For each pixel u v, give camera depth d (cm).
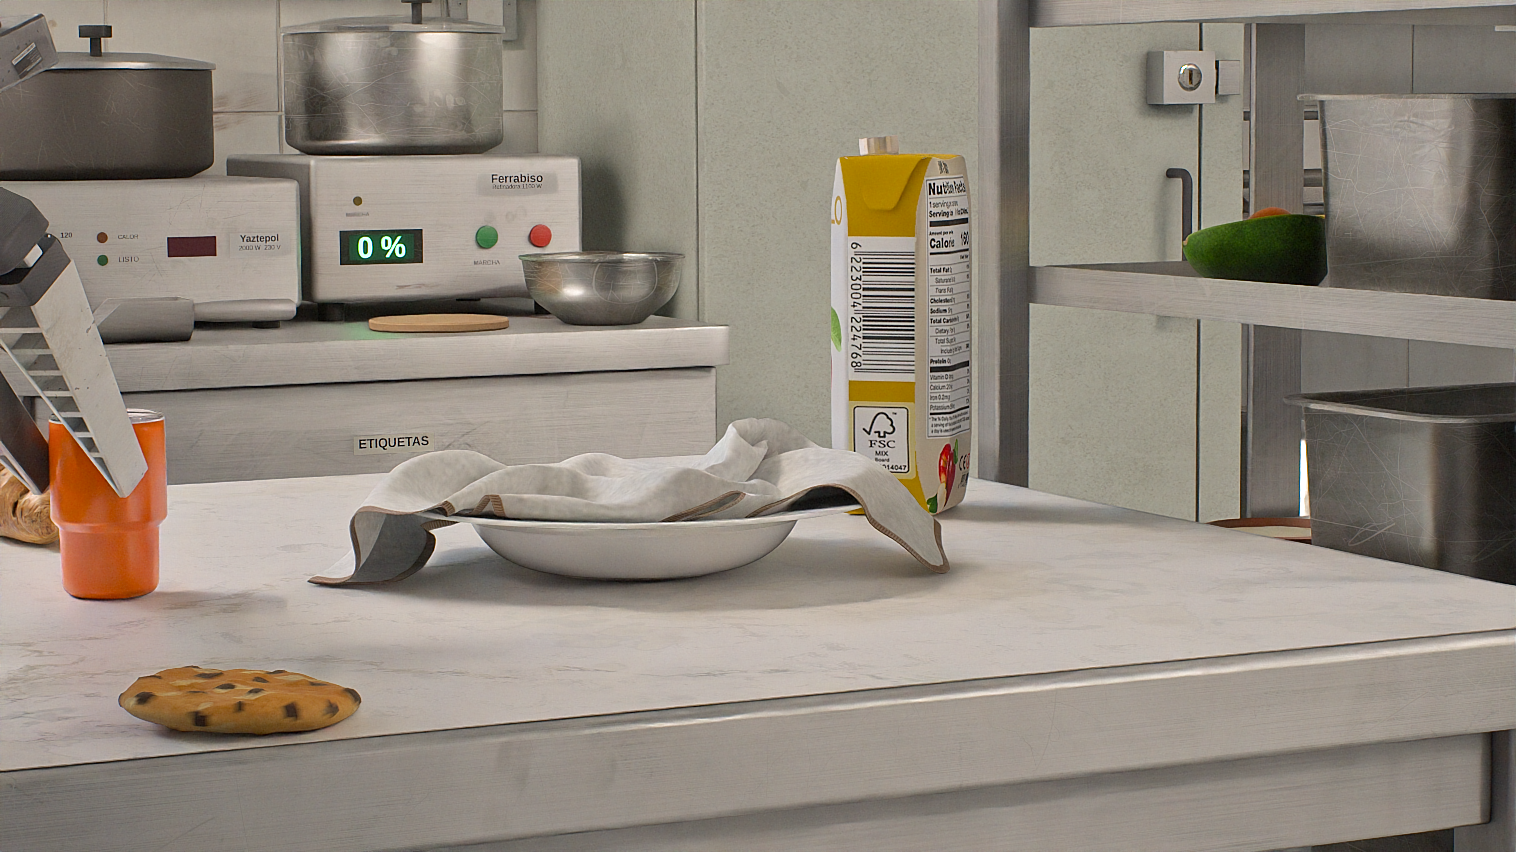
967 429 175.1
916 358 170.3
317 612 140.9
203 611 141.4
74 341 136.6
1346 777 135.6
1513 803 138.1
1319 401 180.2
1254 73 209.7
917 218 169.6
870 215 170.4
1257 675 128.0
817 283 356.4
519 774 114.5
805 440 161.7
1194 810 132.4
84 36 322.0
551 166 342.4
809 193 355.0
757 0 350.2
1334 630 134.5
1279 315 177.9
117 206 316.2
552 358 318.3
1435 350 452.8
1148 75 372.5
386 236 335.6
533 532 146.1
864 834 125.7
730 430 155.3
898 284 170.2
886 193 170.1
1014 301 200.4
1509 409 190.6
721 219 350.6
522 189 341.3
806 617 138.7
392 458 314.5
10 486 163.0
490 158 339.8
